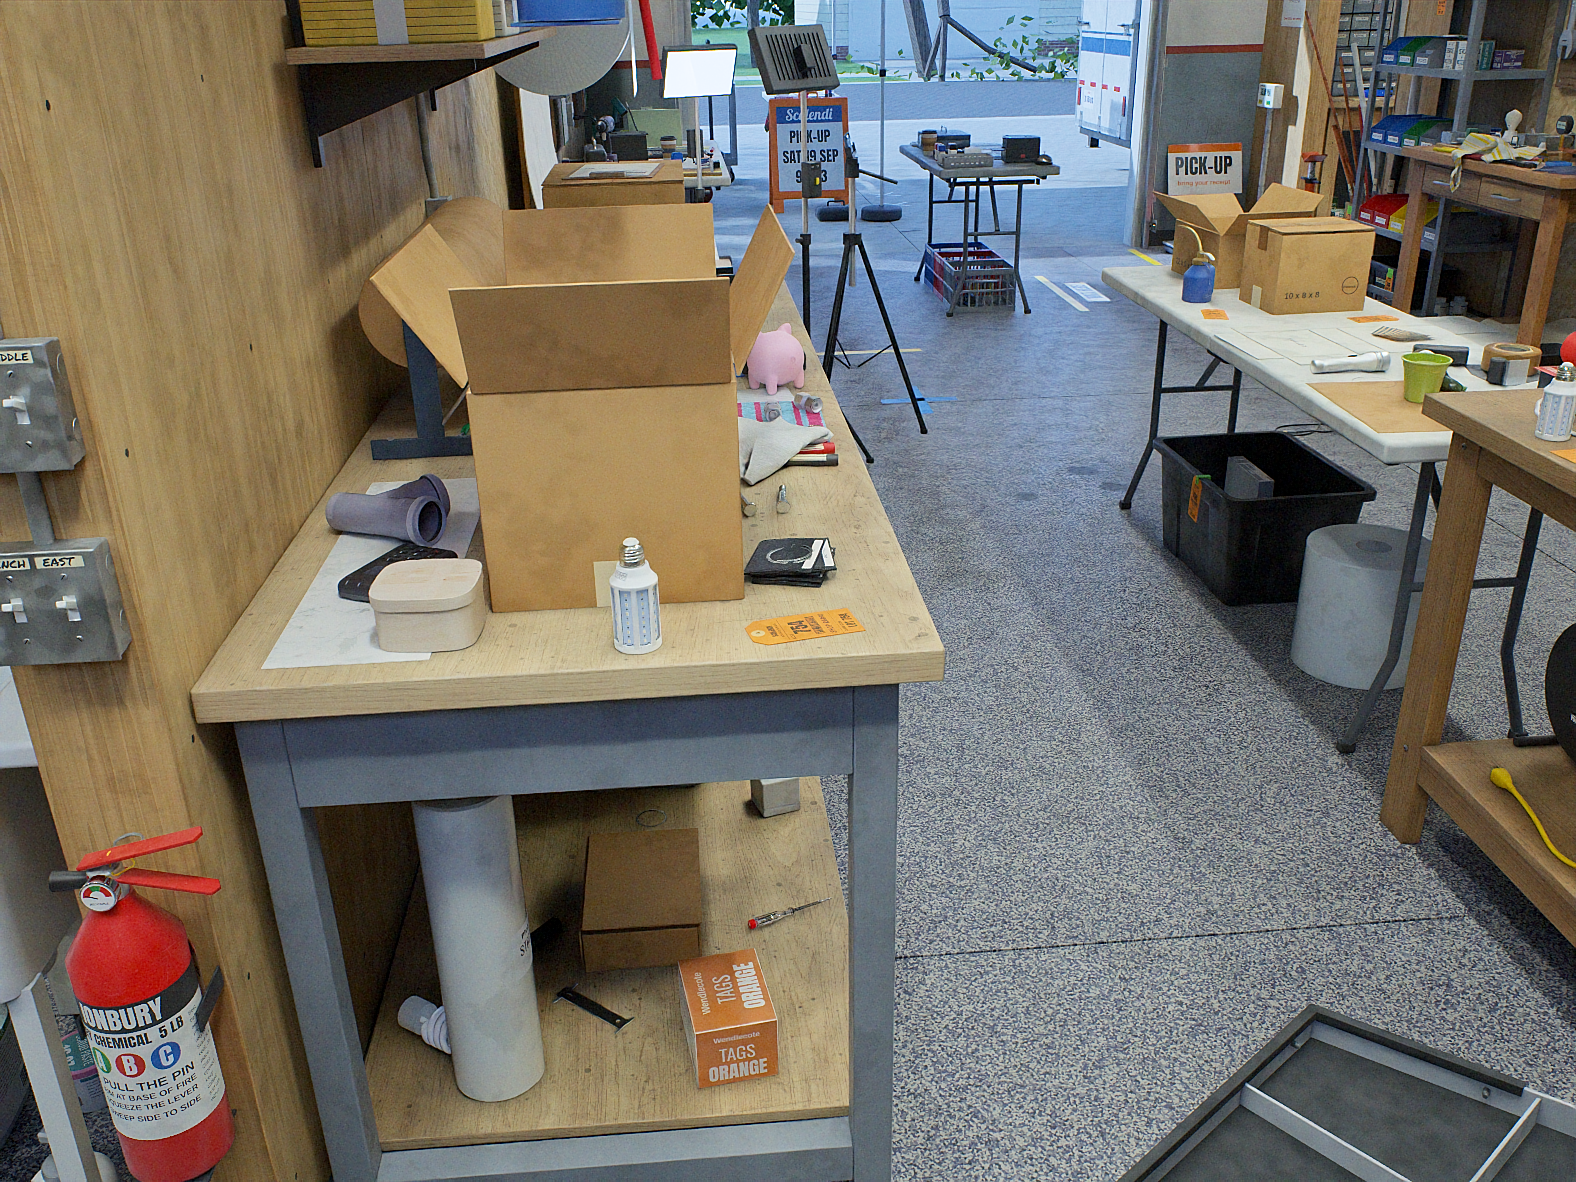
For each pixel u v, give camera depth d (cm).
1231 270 373.3
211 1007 135.4
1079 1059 207.8
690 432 141.7
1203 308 353.2
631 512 144.8
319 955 151.7
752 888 216.8
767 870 221.2
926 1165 189.6
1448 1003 217.0
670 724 143.2
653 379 138.4
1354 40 818.3
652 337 133.9
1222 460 392.8
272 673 136.0
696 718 143.2
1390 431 253.0
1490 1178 96.6
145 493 125.8
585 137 806.8
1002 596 367.5
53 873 126.0
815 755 146.2
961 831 265.1
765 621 144.4
